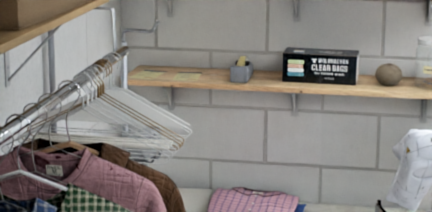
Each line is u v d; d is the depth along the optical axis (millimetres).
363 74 3530
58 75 3000
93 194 1869
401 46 3483
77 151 2046
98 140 2398
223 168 3704
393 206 3620
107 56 2418
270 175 3677
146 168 2144
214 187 3727
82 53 3217
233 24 3572
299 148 3633
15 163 2052
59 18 2182
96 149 2171
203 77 3468
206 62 3622
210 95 3652
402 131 3551
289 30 3541
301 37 3539
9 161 2056
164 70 3575
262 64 3588
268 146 3653
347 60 3345
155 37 3639
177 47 3629
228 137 3672
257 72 3552
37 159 2069
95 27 3340
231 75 3386
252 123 3644
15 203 1820
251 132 3652
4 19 2024
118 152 2147
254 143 3660
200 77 3467
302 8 3515
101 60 2372
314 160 3633
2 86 2580
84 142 2386
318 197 3667
